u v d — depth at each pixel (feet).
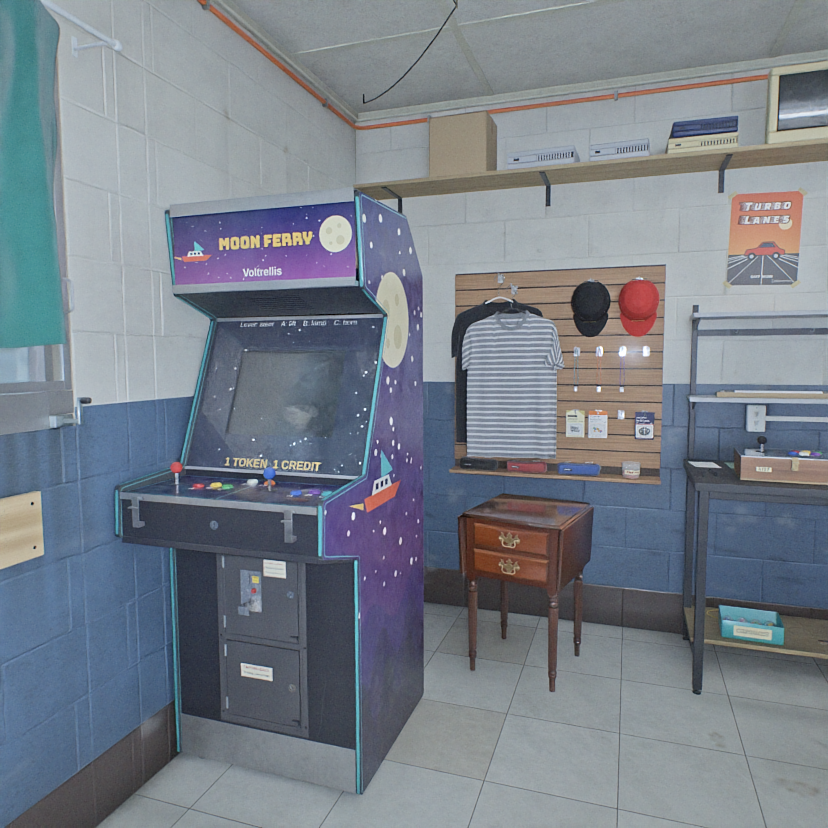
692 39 8.452
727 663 9.096
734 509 9.658
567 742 7.252
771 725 7.566
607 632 10.135
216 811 6.169
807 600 9.440
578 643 9.282
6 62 4.459
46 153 4.713
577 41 8.498
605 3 7.549
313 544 5.358
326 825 5.980
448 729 7.515
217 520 5.649
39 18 4.685
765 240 9.230
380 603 6.571
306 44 8.552
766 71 9.058
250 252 6.292
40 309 4.643
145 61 6.322
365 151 11.073
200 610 6.678
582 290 9.711
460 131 9.696
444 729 7.515
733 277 9.401
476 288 10.575
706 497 8.030
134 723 6.397
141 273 6.340
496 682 8.595
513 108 10.142
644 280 9.517
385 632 6.730
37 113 4.646
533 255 10.304
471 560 8.753
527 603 10.806
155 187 6.496
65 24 5.427
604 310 9.735
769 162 8.968
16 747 5.149
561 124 10.003
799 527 9.397
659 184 9.625
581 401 10.220
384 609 6.686
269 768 6.554
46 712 5.412
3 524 4.912
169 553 6.707
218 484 6.215
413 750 7.116
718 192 9.359
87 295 5.718
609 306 9.880
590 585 10.441
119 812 6.159
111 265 5.973
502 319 10.271
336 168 10.436
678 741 7.261
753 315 8.591
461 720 7.700
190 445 6.912
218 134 7.459
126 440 6.206
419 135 10.743
